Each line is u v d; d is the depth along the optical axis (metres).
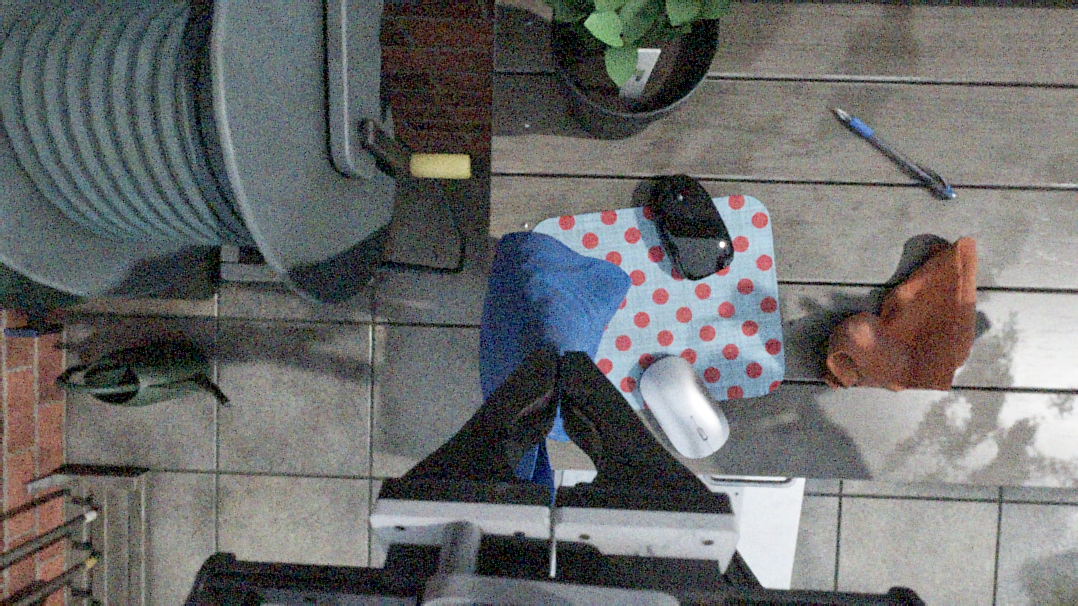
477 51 0.671
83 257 0.392
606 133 0.452
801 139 0.481
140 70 0.322
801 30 0.477
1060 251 0.480
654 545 0.114
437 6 0.564
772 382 0.488
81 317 1.376
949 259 0.458
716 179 0.490
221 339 1.371
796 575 1.367
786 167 0.482
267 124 0.314
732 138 0.482
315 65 0.373
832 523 1.360
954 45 0.475
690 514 0.112
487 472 0.132
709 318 0.486
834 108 0.479
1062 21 0.472
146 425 1.384
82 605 1.374
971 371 0.486
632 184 0.485
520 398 0.157
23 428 1.280
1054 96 0.475
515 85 0.484
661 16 0.312
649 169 0.484
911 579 1.361
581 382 0.163
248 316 1.367
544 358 0.175
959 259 0.453
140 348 1.251
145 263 0.452
